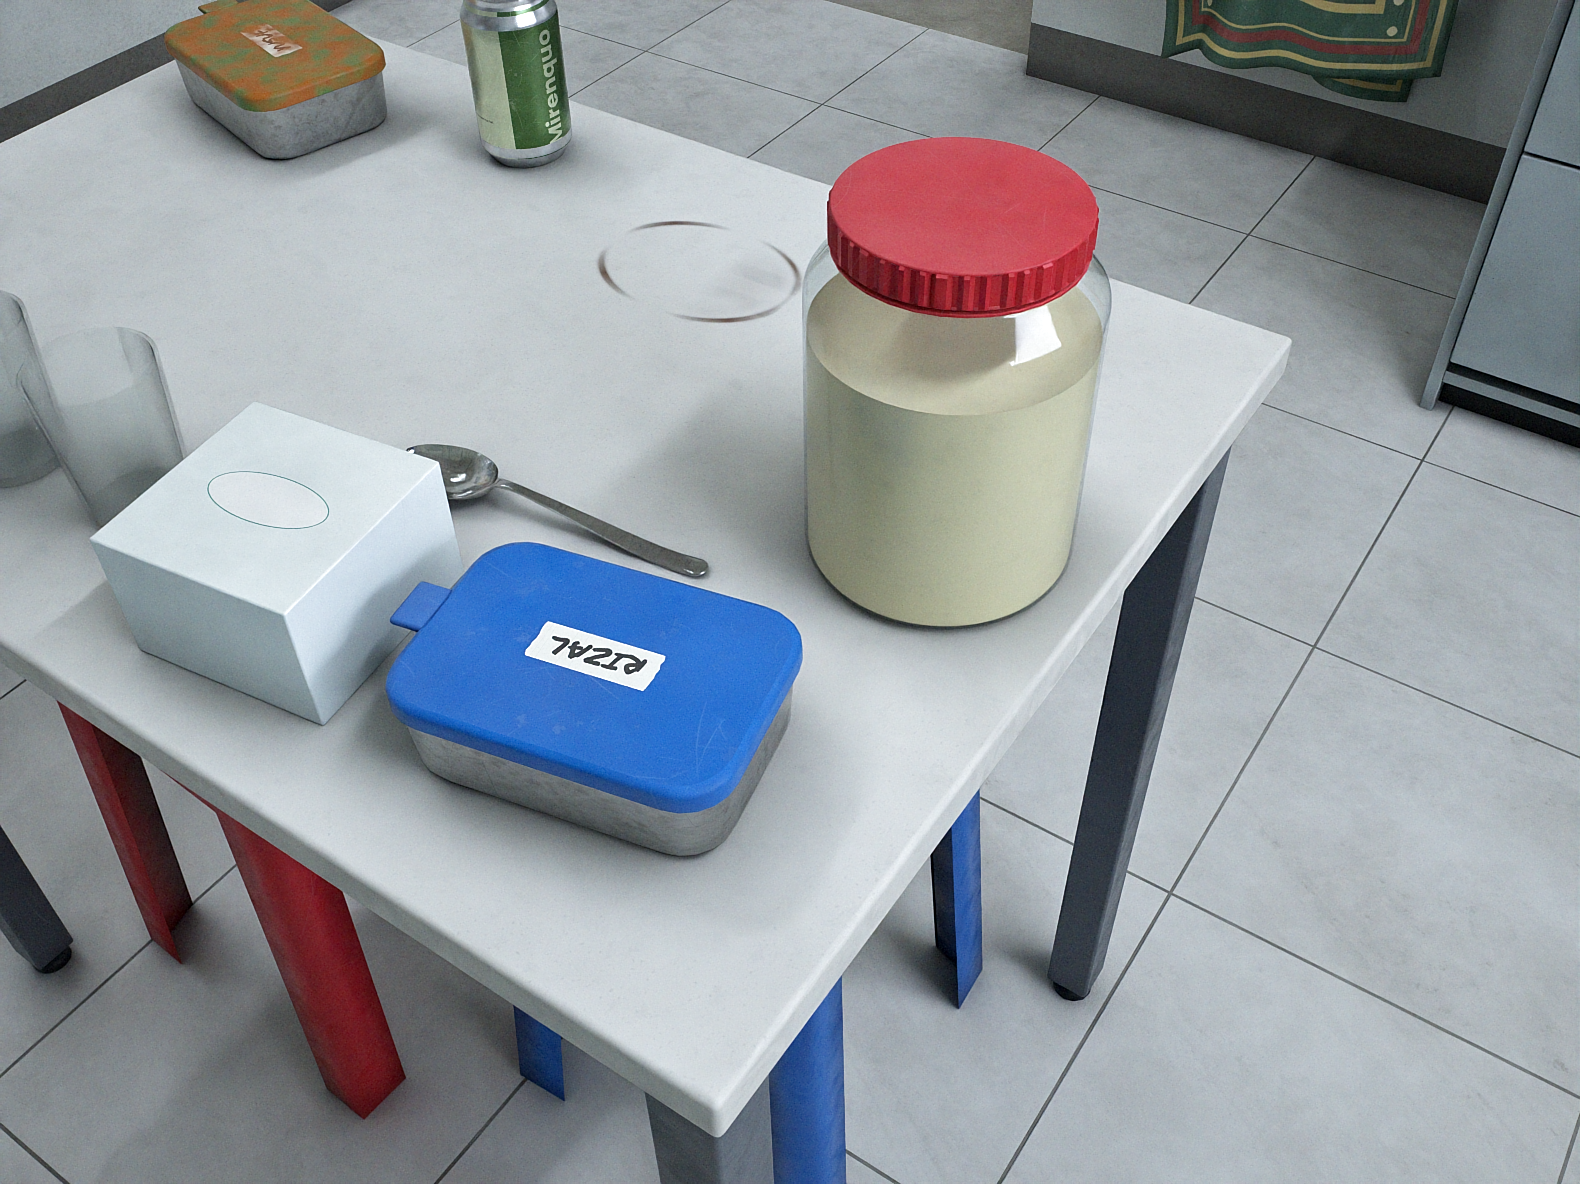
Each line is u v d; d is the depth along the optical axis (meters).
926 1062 1.353
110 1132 1.311
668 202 1.037
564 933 0.620
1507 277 1.834
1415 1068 1.342
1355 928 1.447
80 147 1.105
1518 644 1.713
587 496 0.816
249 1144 1.303
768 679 0.645
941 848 1.303
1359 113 2.436
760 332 0.925
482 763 0.647
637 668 0.650
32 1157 1.295
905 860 0.647
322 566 0.670
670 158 1.081
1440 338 2.143
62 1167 1.289
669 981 0.603
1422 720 1.634
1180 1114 1.315
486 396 0.881
